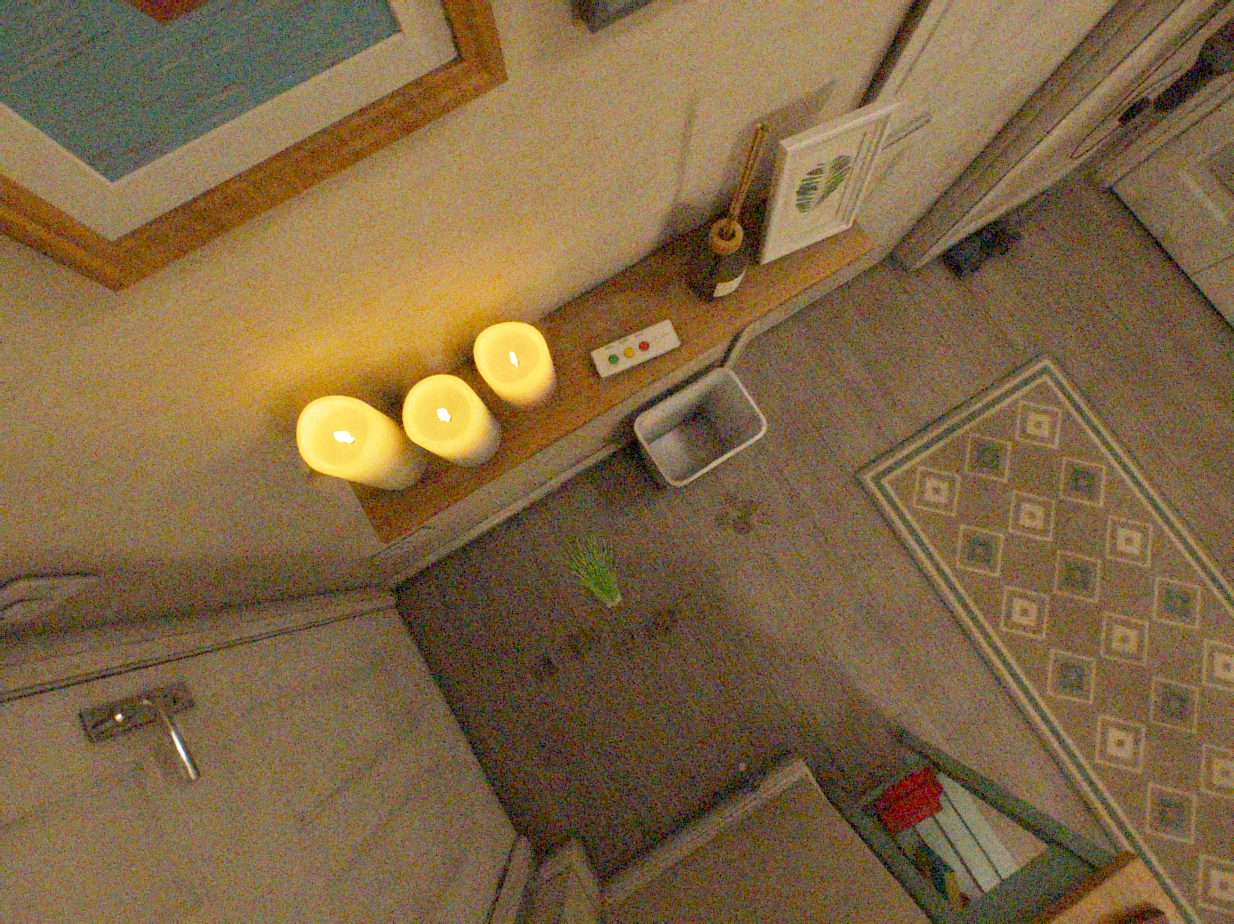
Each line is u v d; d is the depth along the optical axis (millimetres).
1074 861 1002
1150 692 1669
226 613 1011
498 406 667
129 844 670
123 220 295
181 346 405
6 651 645
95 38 227
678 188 596
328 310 458
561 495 1803
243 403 506
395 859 1089
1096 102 1299
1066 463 1790
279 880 825
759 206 706
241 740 905
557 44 356
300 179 319
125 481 511
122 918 621
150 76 248
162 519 608
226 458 571
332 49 280
